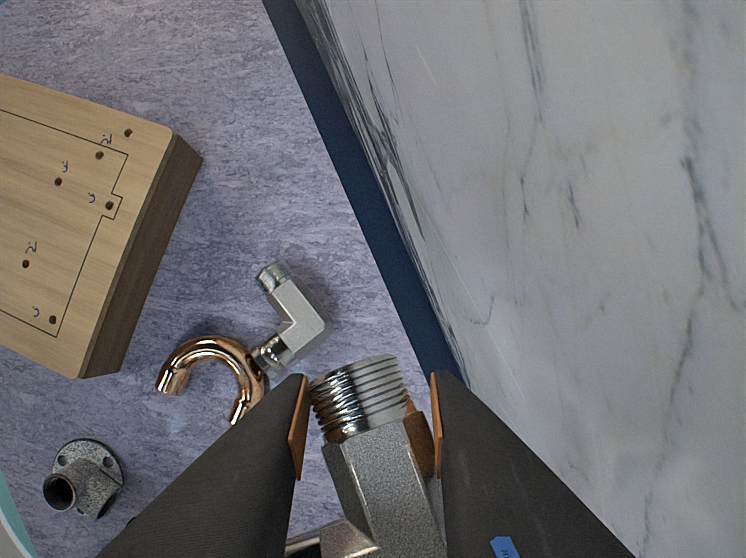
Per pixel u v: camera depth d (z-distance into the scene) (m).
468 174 0.177
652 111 0.071
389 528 0.130
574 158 0.101
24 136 0.359
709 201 0.067
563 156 0.106
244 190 0.428
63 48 0.437
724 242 0.067
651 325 0.098
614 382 0.126
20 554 0.401
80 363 0.346
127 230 0.354
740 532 0.087
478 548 0.097
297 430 0.139
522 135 0.121
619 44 0.072
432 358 0.421
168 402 0.414
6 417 0.410
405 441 0.136
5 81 0.362
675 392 0.097
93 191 0.356
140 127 0.360
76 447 0.405
